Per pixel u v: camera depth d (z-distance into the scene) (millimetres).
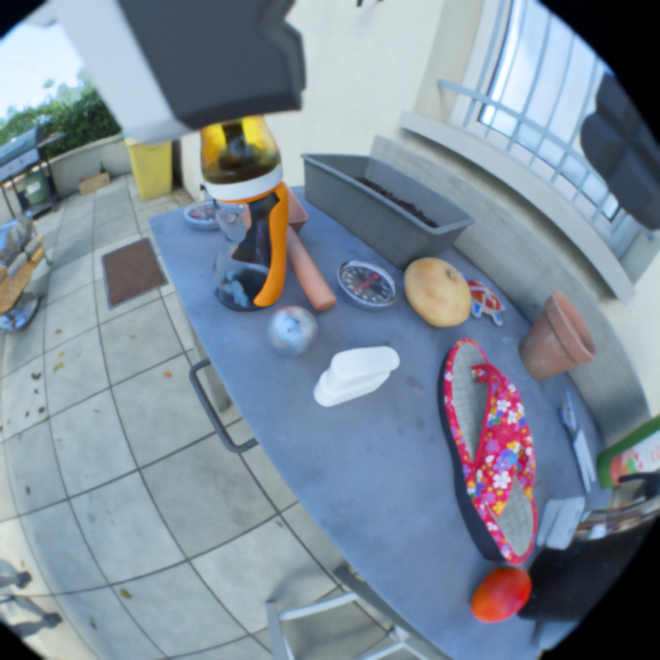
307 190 386
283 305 255
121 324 1154
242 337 226
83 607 300
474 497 133
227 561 635
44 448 690
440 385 214
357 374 158
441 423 195
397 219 276
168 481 782
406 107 389
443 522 143
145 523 657
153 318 1208
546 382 248
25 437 676
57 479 635
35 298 1082
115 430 846
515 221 285
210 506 758
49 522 500
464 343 236
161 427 902
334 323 250
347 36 342
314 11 322
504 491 119
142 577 511
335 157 381
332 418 193
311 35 404
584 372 235
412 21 204
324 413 194
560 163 218
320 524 143
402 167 423
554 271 254
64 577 362
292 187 441
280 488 842
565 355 188
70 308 1150
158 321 1202
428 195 373
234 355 214
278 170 147
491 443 145
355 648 397
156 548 606
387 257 327
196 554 631
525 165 344
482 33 166
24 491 525
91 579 418
